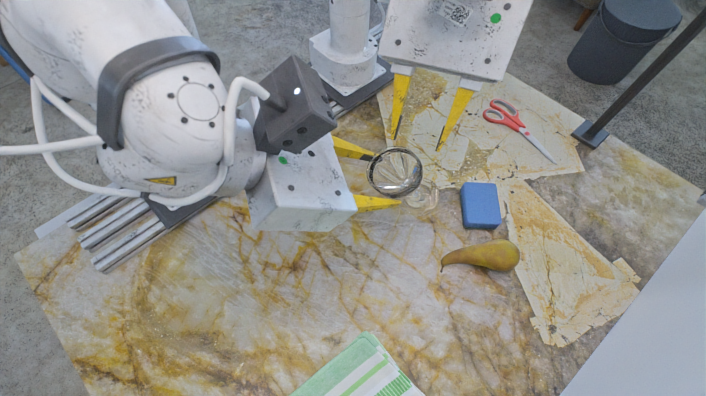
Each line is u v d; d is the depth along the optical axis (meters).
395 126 0.448
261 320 0.636
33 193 1.577
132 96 0.216
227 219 0.730
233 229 0.719
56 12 0.206
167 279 0.672
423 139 0.820
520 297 0.651
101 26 0.210
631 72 1.891
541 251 0.691
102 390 0.585
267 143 0.312
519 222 0.720
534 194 0.750
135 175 0.261
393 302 0.649
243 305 0.649
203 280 0.671
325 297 0.655
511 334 0.621
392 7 0.377
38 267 0.685
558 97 1.812
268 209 0.315
